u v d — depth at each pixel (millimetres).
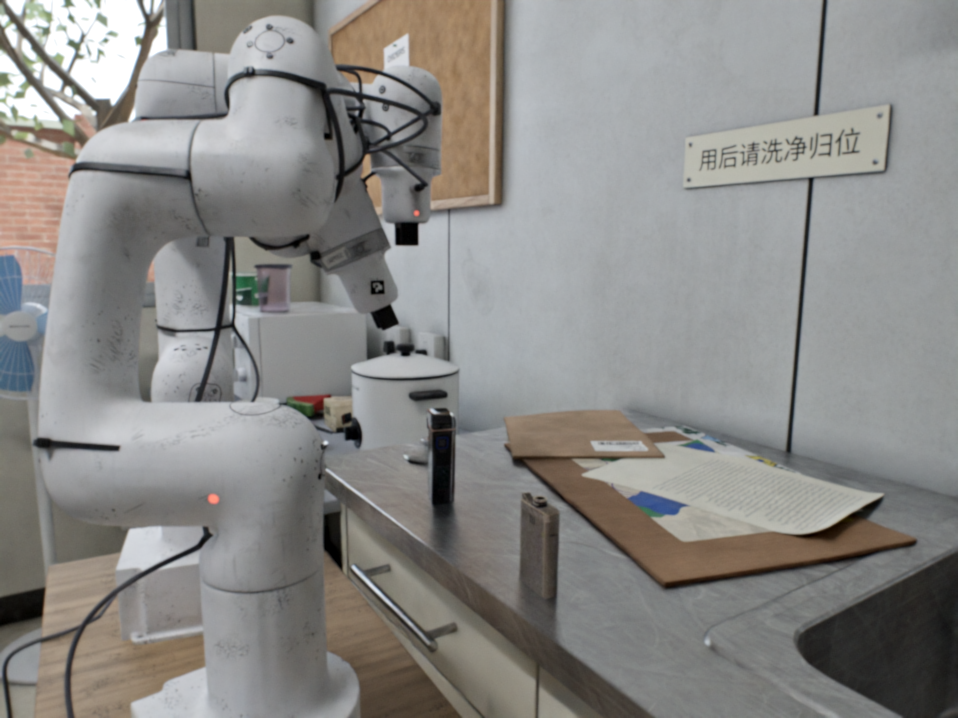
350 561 960
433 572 660
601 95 1252
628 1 1179
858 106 868
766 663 472
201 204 451
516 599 564
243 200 451
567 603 559
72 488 404
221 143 446
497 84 1490
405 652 653
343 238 695
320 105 478
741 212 1026
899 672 615
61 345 415
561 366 1413
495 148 1510
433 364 1505
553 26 1348
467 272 1690
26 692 1832
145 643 661
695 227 1100
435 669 764
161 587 661
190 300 771
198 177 443
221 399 682
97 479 402
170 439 408
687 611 547
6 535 2127
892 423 865
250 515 409
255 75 458
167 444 407
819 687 447
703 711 427
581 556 645
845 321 906
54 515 2193
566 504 778
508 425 1112
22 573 2166
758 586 589
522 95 1449
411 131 700
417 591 785
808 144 923
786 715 423
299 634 436
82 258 428
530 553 579
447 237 1758
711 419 1104
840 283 908
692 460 922
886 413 871
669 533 689
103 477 402
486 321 1636
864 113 858
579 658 483
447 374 1481
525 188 1466
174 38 2247
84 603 736
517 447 972
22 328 1790
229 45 2281
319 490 440
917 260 825
